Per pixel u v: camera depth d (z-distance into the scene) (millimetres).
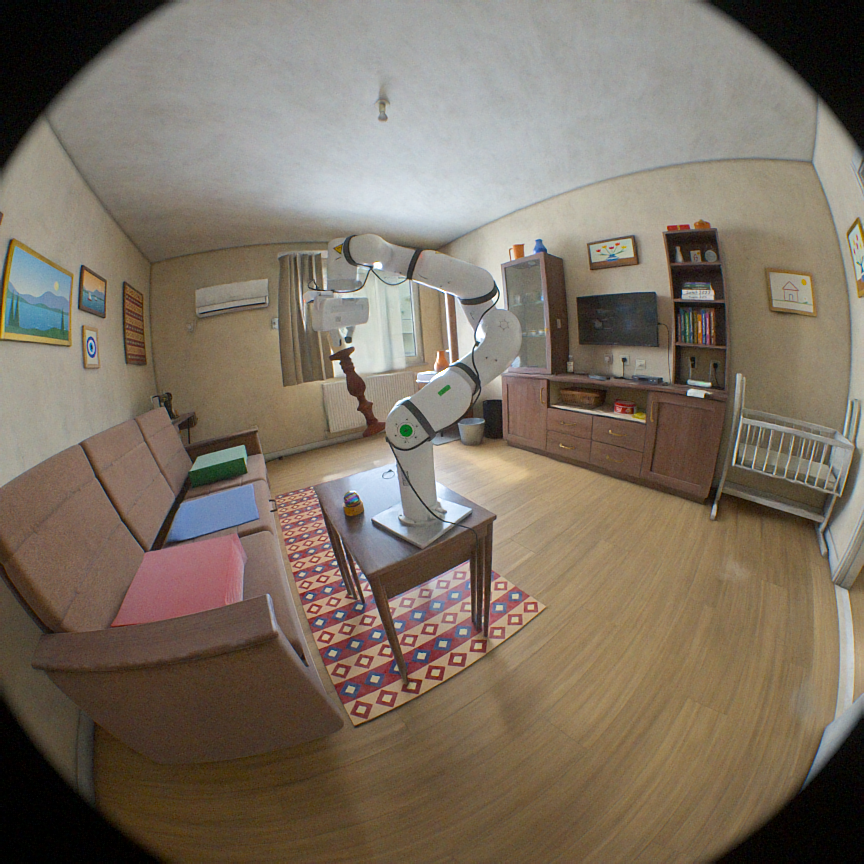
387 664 812
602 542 1339
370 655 848
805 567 551
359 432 3684
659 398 1573
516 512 1756
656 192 1313
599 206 1768
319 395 3310
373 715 610
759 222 745
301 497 2133
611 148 1153
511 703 631
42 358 438
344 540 688
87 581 324
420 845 188
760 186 581
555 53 449
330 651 853
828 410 670
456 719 599
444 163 1620
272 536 998
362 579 1263
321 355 2919
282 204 1819
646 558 1137
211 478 1464
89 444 561
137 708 184
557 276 2260
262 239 2380
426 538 662
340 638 919
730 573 827
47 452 487
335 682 722
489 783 375
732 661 446
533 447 2644
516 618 977
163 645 276
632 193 1479
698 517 1310
